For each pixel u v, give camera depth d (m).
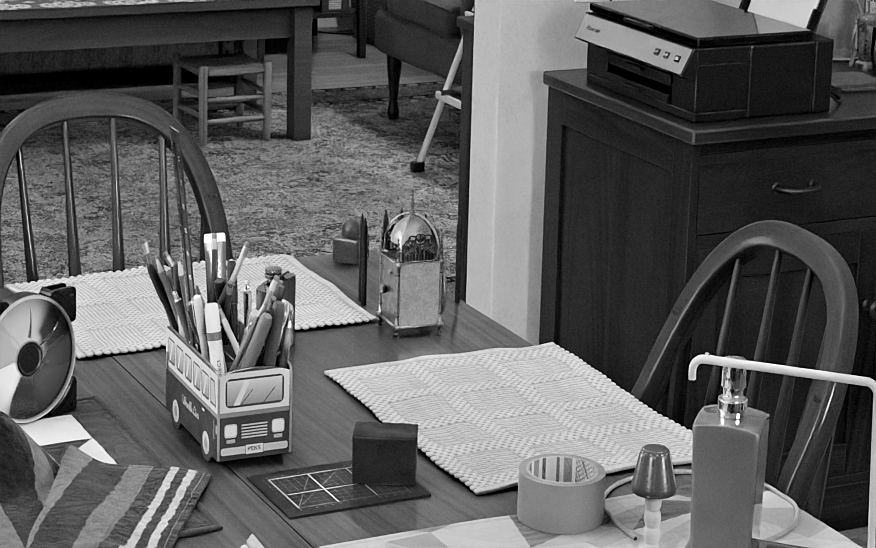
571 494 2.486
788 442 4.604
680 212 4.383
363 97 8.667
